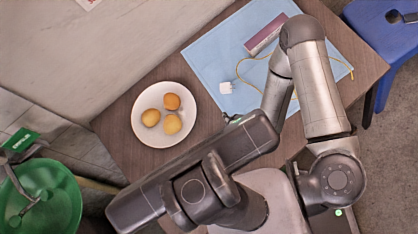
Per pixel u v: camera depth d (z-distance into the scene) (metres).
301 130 1.346
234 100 1.400
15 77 1.067
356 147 0.825
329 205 0.798
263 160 1.325
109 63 1.296
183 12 1.377
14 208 1.197
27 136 1.119
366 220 1.934
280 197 0.771
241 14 1.505
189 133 1.376
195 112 1.377
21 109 1.147
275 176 0.793
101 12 1.131
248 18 1.497
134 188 0.520
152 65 1.458
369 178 1.998
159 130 1.385
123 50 1.300
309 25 0.880
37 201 1.173
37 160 1.198
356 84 1.380
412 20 1.734
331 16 1.471
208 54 1.465
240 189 0.618
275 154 1.328
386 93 1.937
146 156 1.363
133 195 0.506
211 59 1.457
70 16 1.065
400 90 2.129
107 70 1.311
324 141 0.807
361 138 2.066
